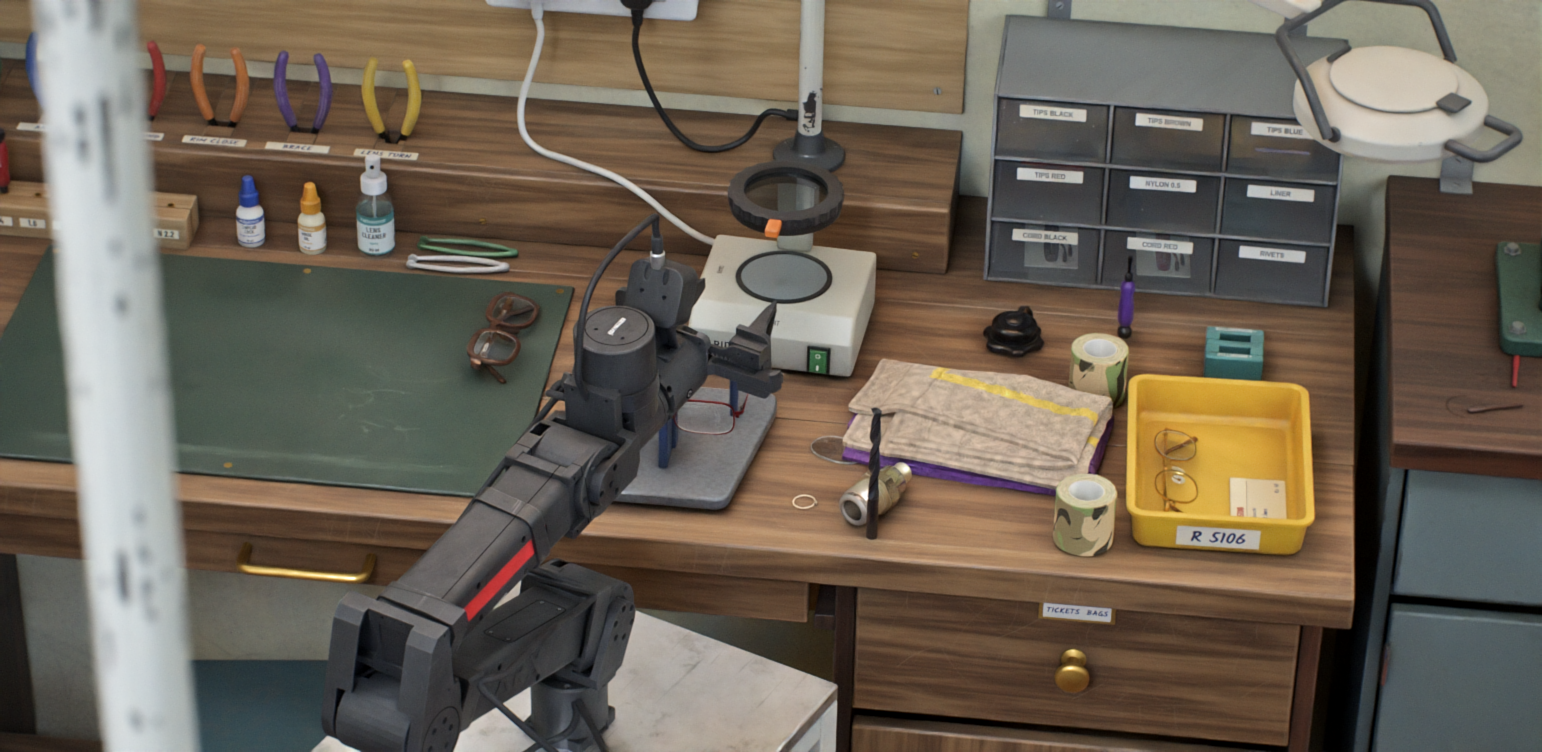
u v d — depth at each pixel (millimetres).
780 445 3484
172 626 817
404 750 2832
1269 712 3436
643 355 2984
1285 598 3323
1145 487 3435
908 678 3462
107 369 777
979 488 3436
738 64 3776
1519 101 3716
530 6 3710
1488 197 3739
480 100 3829
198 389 3529
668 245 3736
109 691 826
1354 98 3321
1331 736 4013
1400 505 3487
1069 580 3339
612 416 2991
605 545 3376
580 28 3774
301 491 3412
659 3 3692
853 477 3446
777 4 3735
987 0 3722
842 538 3371
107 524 799
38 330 3603
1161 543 3361
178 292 3660
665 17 3700
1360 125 3306
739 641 4180
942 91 3766
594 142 3768
